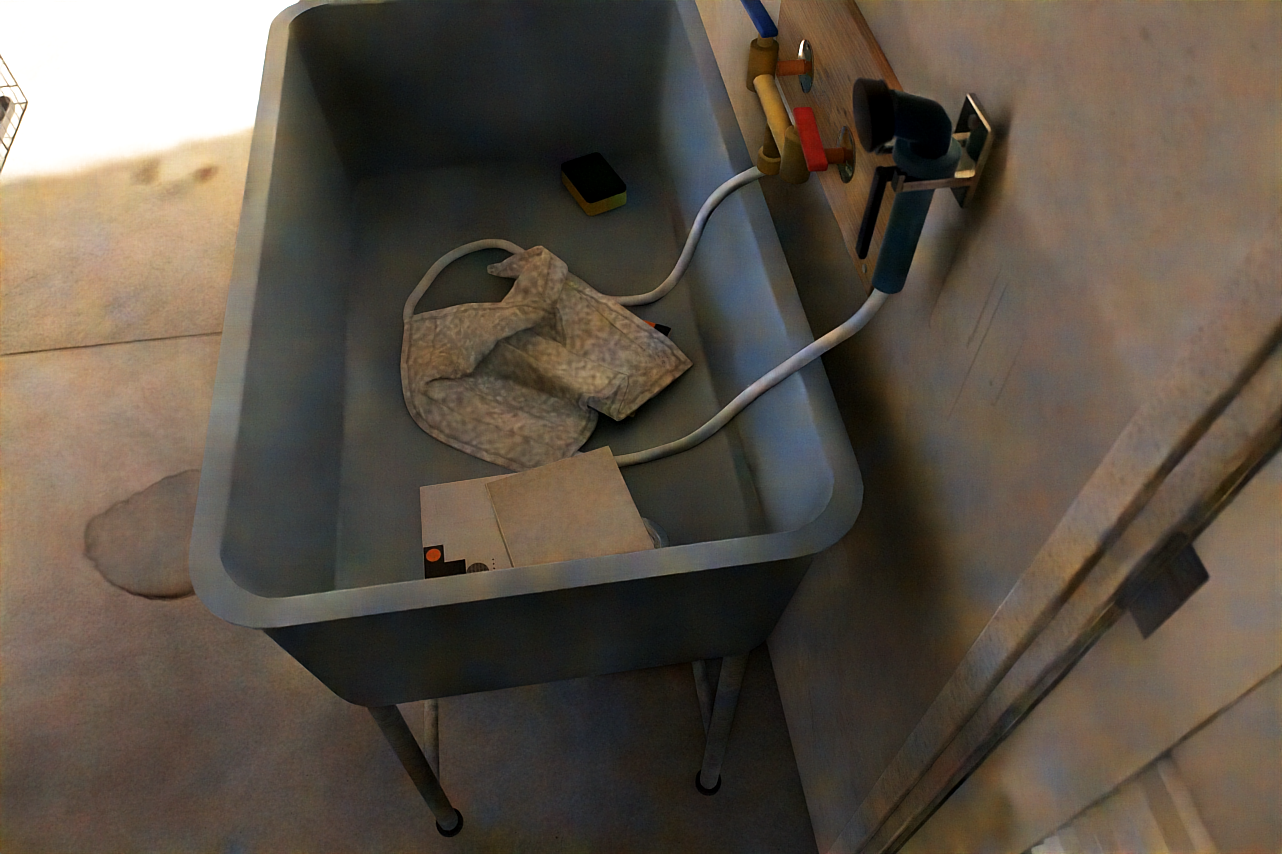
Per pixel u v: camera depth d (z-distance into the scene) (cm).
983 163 66.6
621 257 132.2
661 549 75.2
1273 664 44.9
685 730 152.8
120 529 173.8
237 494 79.3
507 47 131.1
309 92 124.3
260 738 151.1
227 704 154.4
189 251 218.2
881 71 80.5
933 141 65.3
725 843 142.5
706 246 117.3
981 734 76.9
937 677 87.0
